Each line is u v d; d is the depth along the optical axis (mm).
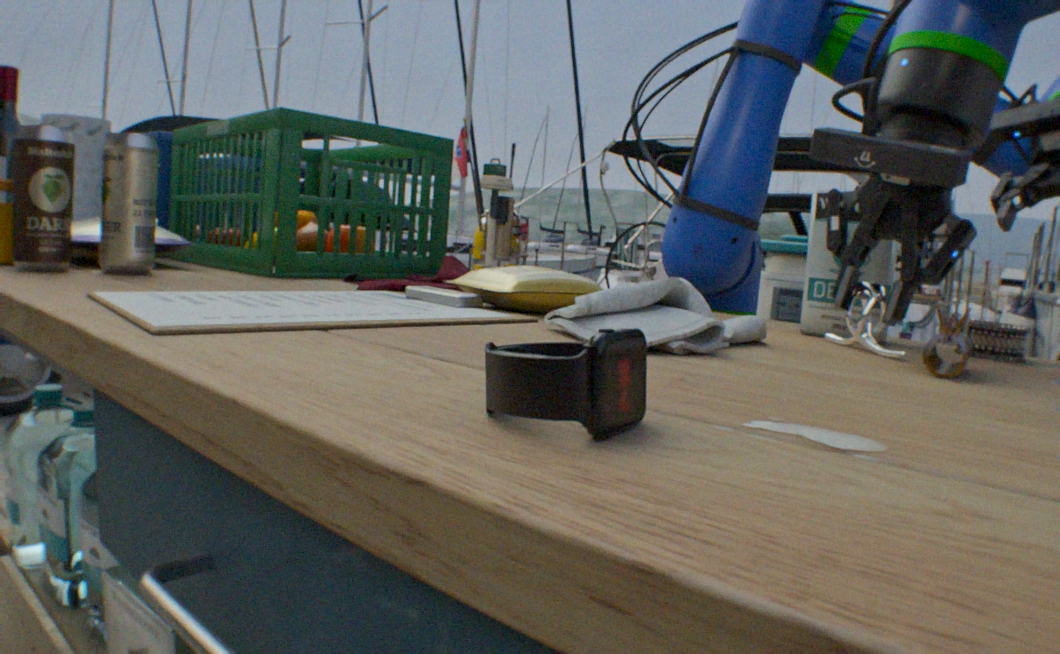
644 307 553
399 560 210
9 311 531
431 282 985
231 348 374
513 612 181
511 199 5580
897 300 562
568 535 169
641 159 7019
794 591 143
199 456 323
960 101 517
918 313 5002
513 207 5607
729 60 900
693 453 244
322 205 925
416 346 432
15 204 727
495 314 608
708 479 216
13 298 521
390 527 212
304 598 269
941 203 544
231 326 426
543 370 247
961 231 529
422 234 1061
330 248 1081
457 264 993
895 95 547
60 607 1090
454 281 714
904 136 547
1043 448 278
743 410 319
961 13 512
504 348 290
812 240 676
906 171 502
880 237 589
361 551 242
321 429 238
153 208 803
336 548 252
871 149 519
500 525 182
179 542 347
